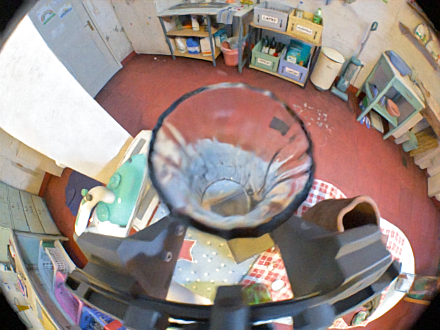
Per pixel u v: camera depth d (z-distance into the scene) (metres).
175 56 1.918
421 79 0.501
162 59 1.929
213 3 1.150
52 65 0.159
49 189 1.383
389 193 1.032
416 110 0.620
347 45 1.029
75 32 0.942
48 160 1.165
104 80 1.866
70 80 0.227
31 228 0.700
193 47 1.630
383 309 0.150
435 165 0.699
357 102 1.445
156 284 0.064
